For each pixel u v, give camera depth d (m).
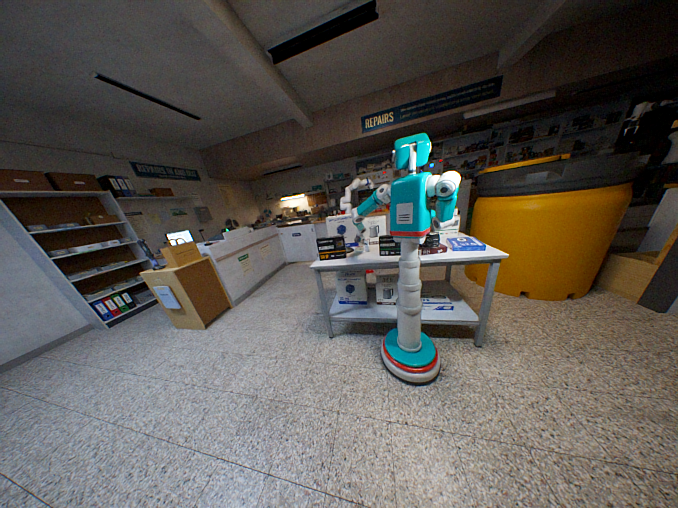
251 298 2.509
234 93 2.405
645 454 0.689
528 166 1.398
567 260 1.383
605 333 1.178
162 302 1.863
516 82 2.534
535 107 3.227
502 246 1.610
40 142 2.122
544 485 0.660
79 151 2.388
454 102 2.752
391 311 1.403
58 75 1.729
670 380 0.891
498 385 0.993
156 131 3.006
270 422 1.003
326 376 1.211
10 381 1.682
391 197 0.837
